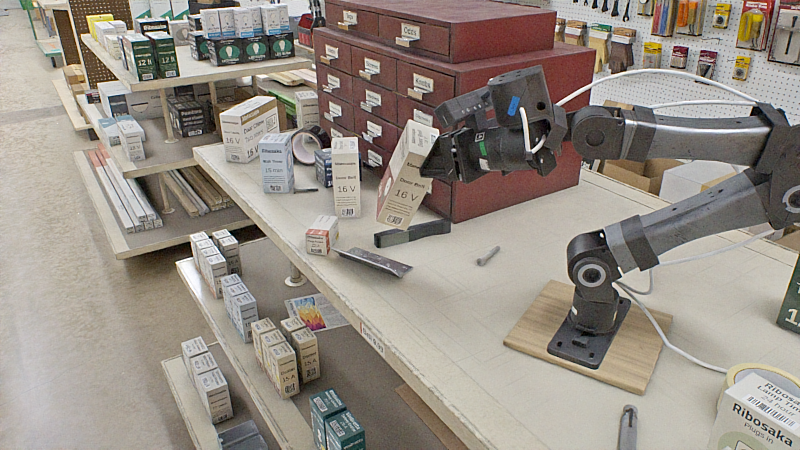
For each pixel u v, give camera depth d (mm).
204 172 3208
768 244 1152
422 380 816
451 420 771
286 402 1269
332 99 1583
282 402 1269
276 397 1283
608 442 719
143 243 2646
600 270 818
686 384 808
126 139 2535
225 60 2669
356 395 1287
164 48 2421
